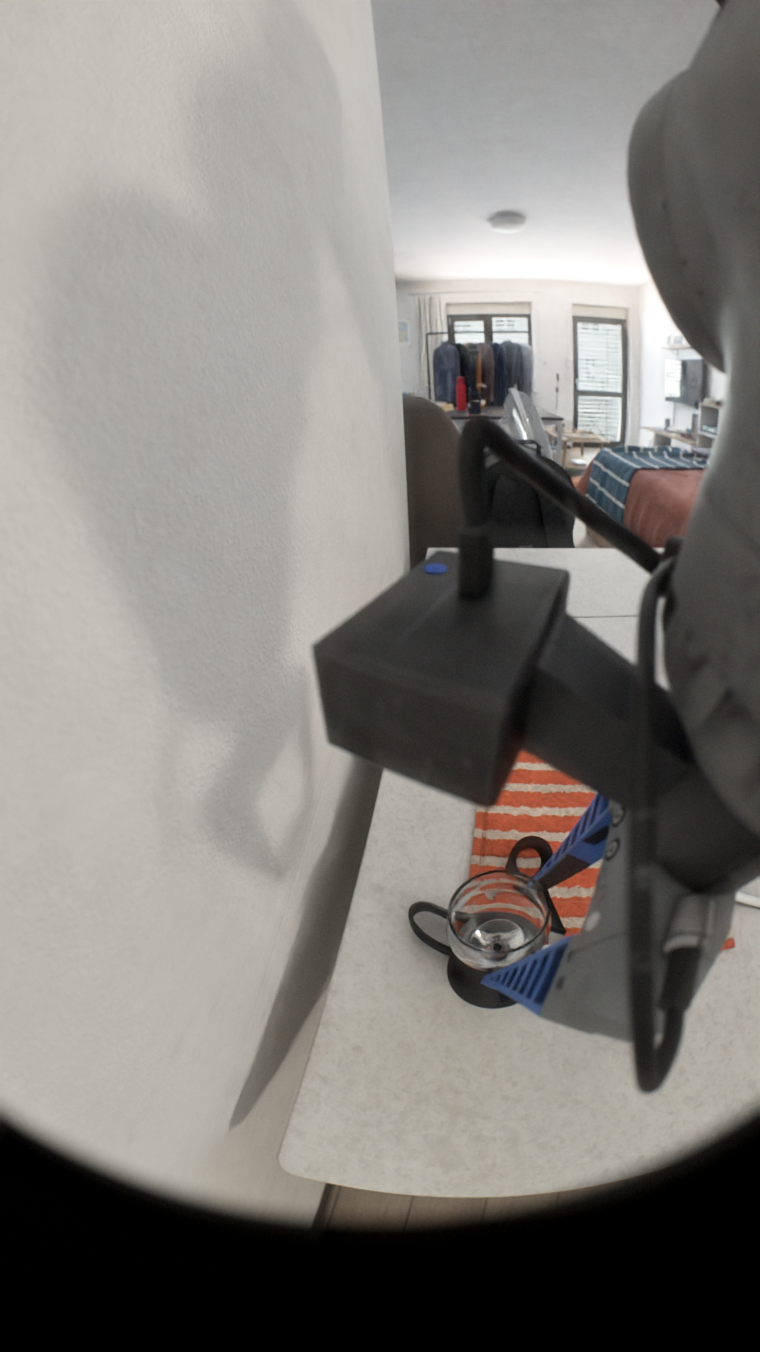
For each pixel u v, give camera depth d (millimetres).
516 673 75
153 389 124
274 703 219
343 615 361
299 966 211
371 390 473
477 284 5491
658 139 56
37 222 66
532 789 312
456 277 5392
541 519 1069
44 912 60
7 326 67
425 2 728
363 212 419
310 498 280
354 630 95
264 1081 120
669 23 543
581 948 65
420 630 93
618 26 664
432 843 277
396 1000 160
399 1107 88
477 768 74
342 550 359
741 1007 84
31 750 73
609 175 1984
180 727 136
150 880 103
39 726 77
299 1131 70
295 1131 70
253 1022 135
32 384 77
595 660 91
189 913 118
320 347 293
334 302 322
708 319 73
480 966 120
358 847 406
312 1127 74
